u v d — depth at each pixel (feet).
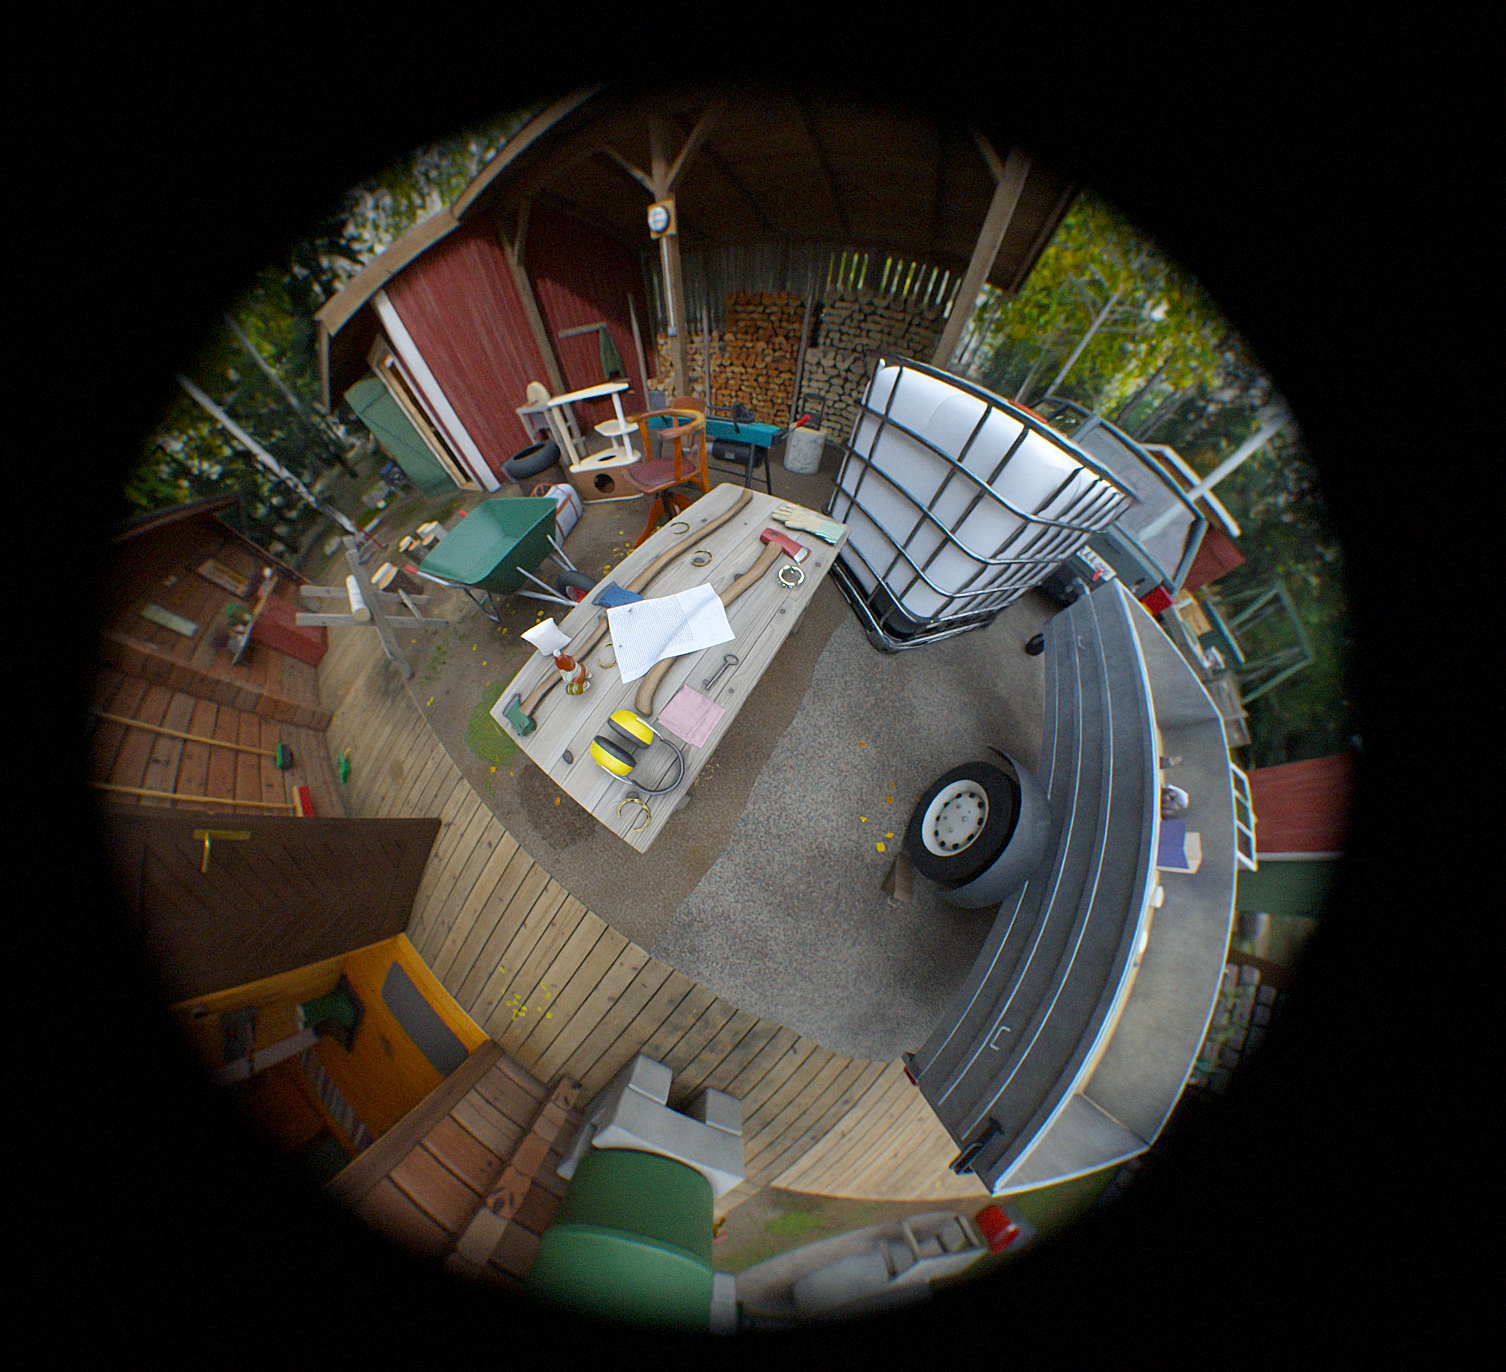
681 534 2.515
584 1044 2.224
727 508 2.684
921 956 2.677
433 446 6.054
